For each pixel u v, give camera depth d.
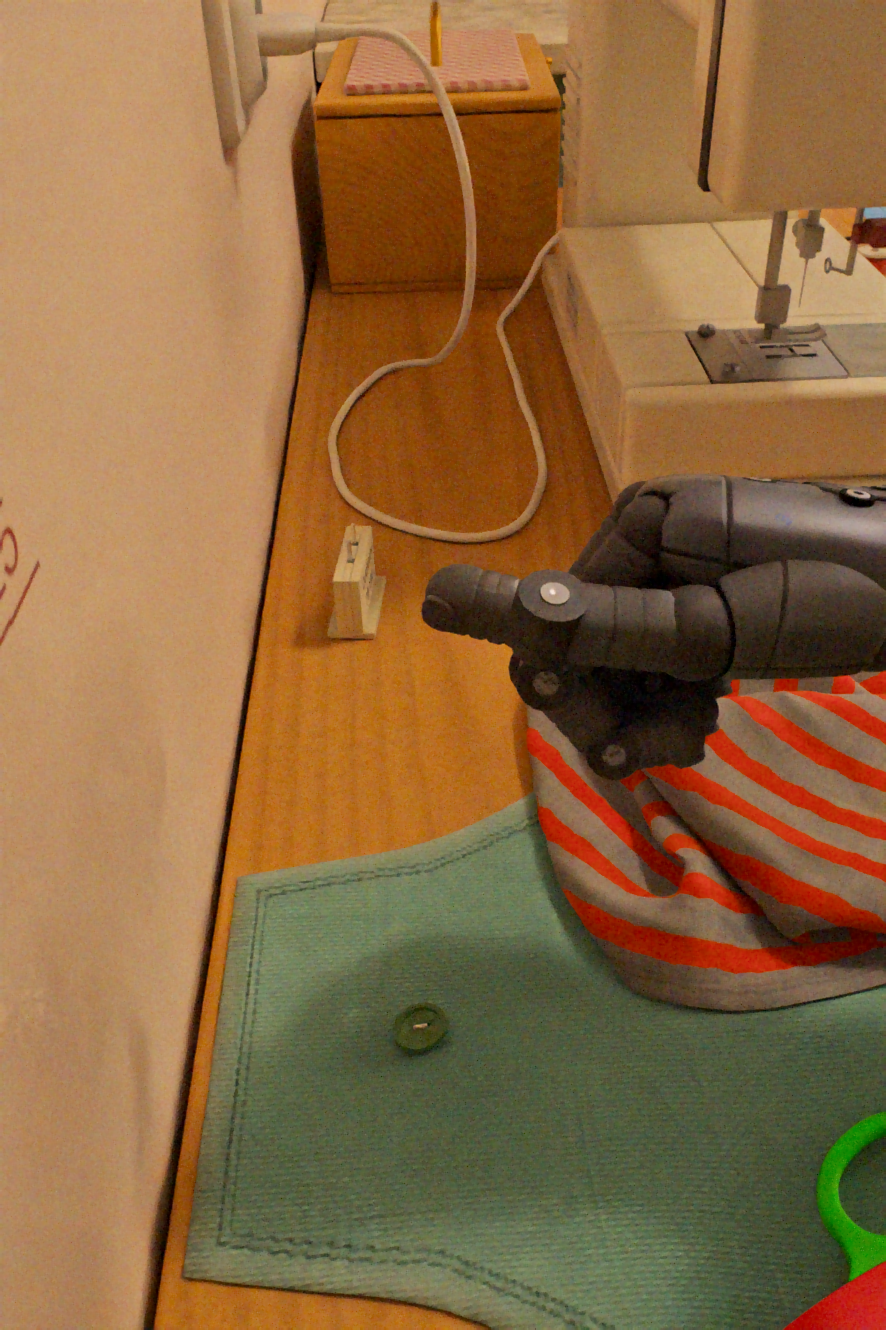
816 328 0.570
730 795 0.397
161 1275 0.315
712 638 0.257
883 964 0.366
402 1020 0.352
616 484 0.577
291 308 0.777
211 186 0.481
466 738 0.462
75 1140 0.248
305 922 0.387
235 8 0.492
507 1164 0.317
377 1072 0.341
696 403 0.536
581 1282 0.291
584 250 0.707
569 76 0.756
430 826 0.423
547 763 0.433
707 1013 0.355
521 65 0.852
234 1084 0.339
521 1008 0.358
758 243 0.710
